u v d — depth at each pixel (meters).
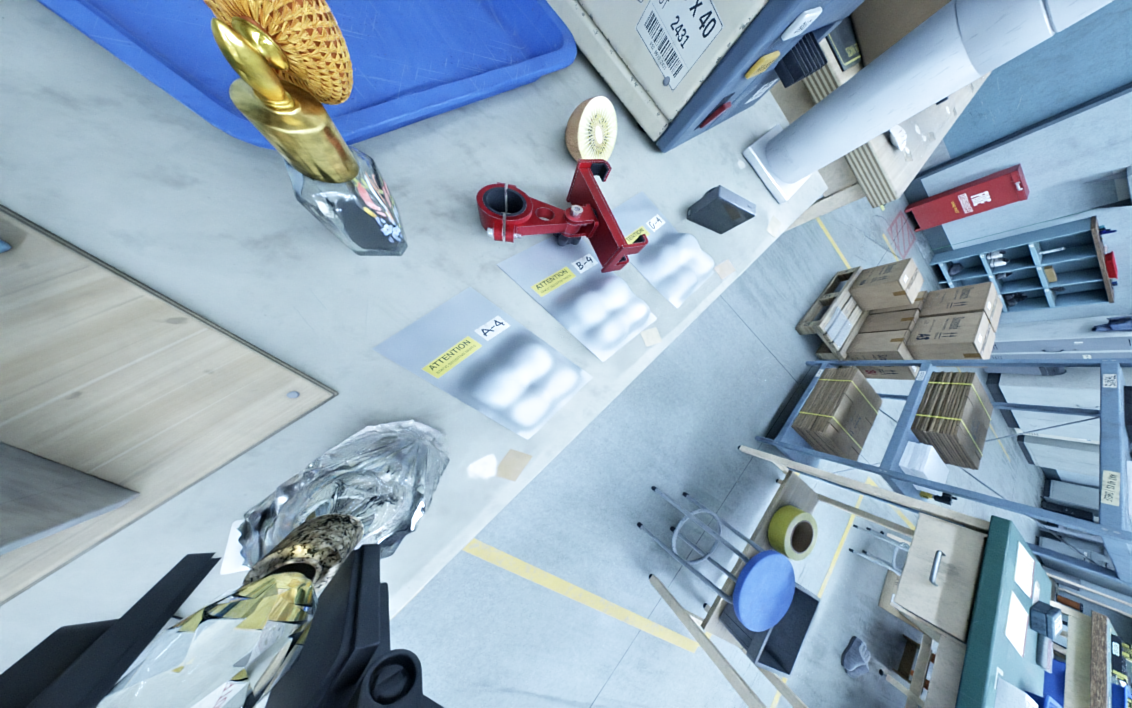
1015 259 2.469
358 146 0.170
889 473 0.973
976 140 2.150
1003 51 0.202
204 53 0.143
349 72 0.095
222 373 0.131
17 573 0.105
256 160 0.150
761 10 0.163
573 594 0.979
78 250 0.120
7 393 0.107
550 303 0.215
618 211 0.248
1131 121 1.708
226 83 0.145
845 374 1.440
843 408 1.335
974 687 0.537
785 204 0.365
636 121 0.266
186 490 0.132
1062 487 4.040
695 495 1.248
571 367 0.203
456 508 0.179
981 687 0.533
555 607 0.950
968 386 1.085
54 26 0.125
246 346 0.137
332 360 0.158
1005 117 1.998
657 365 1.206
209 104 0.123
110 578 0.121
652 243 0.262
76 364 0.114
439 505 0.175
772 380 1.541
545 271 0.215
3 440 0.106
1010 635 0.605
